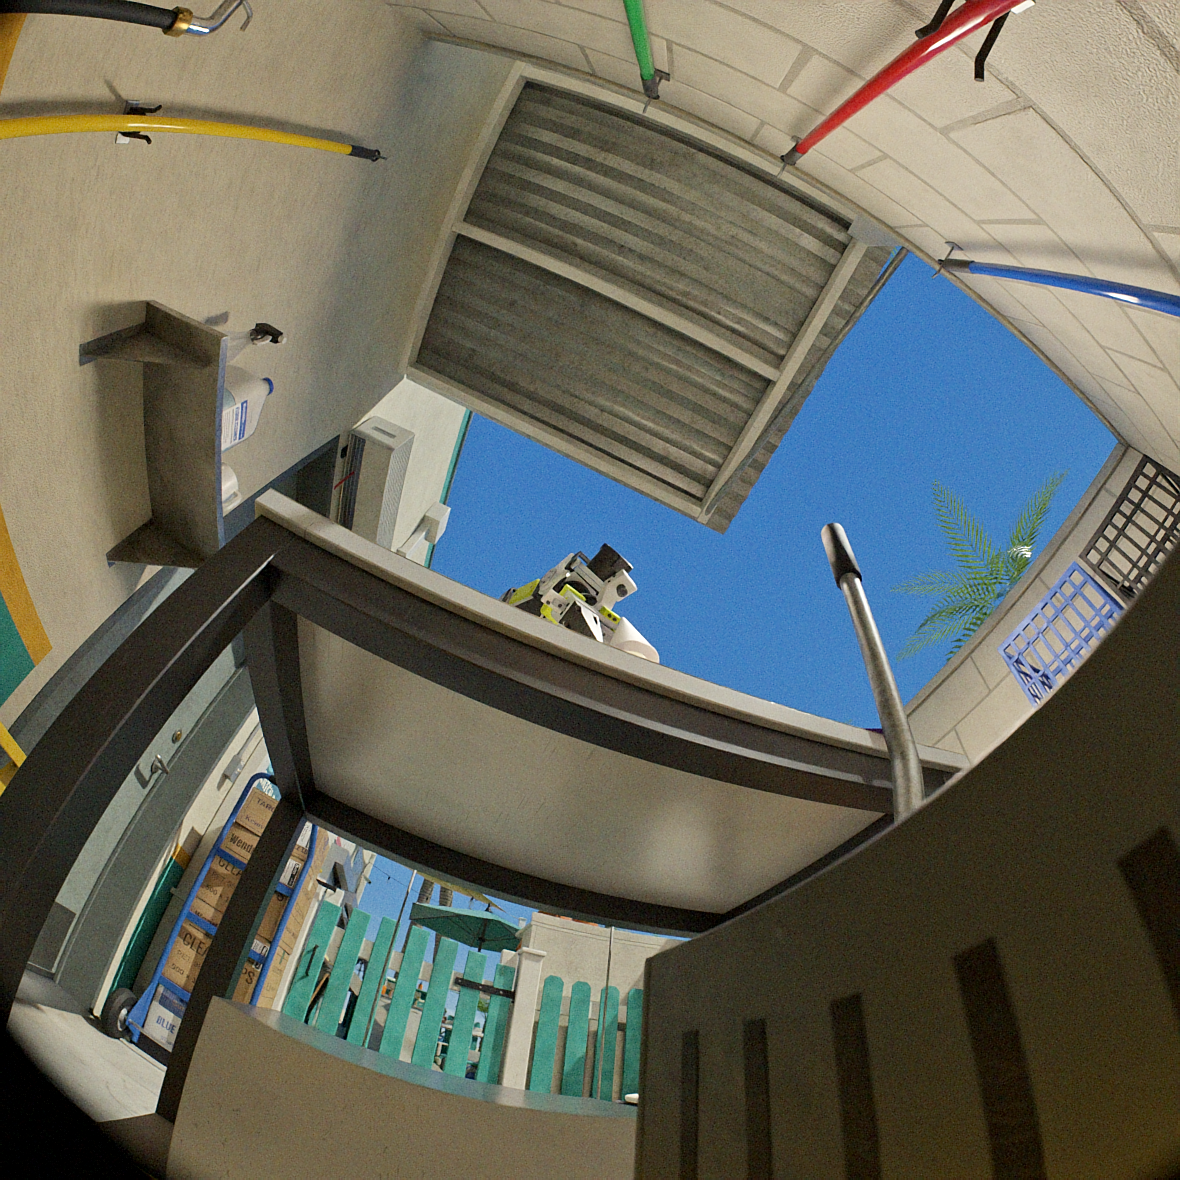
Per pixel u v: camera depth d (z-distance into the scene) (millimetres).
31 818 79
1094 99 233
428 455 2855
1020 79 281
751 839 583
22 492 351
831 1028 58
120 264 432
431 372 1945
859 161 757
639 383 1944
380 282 1415
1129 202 326
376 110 880
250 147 588
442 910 4185
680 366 1890
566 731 405
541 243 1732
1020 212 548
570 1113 208
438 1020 1180
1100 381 981
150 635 220
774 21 415
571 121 1506
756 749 431
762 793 524
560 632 433
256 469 1151
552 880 679
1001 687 1494
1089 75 211
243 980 714
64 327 361
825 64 470
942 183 638
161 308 544
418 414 2387
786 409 1628
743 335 1821
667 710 427
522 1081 1069
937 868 63
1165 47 123
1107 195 348
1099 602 1237
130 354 496
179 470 691
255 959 791
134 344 518
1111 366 825
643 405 1976
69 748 127
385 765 537
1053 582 1455
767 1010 73
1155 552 1044
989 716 1485
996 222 642
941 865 63
